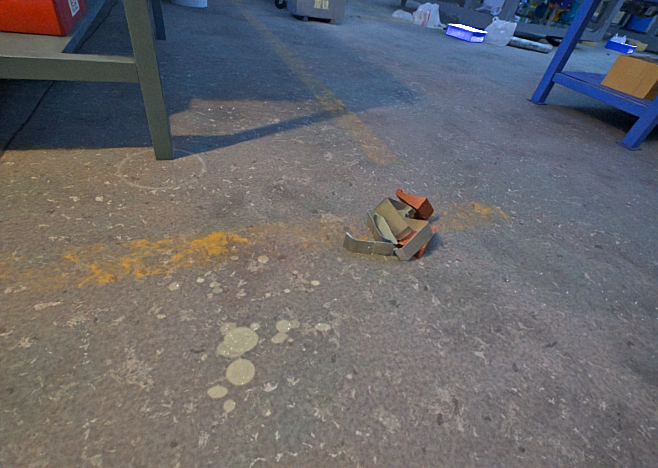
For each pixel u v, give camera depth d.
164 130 0.768
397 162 0.989
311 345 0.491
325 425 0.411
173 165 0.802
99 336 0.456
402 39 2.680
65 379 0.408
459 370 0.496
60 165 0.737
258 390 0.432
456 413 0.446
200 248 0.607
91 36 1.503
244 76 1.389
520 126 1.421
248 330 0.495
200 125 0.985
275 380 0.445
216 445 0.379
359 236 0.700
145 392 0.410
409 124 1.244
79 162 0.756
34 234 0.576
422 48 2.503
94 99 1.015
